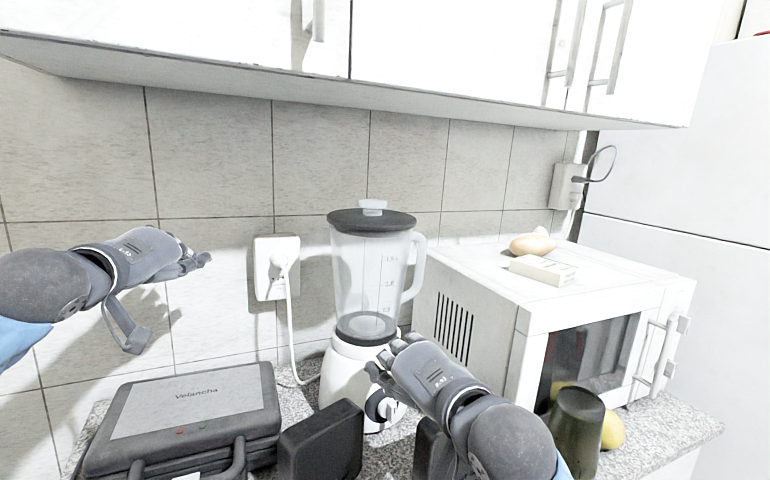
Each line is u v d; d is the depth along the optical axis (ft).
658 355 2.406
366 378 1.981
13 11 0.968
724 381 2.552
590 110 1.963
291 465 1.461
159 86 1.887
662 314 2.285
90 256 1.338
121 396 1.818
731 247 2.472
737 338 2.473
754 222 2.360
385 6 1.367
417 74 1.492
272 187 2.355
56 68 1.524
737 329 2.470
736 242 2.494
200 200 2.196
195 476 1.457
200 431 1.635
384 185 2.689
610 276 2.315
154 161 2.045
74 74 1.663
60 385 2.140
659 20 2.006
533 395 1.921
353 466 1.746
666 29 2.049
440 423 1.191
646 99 2.133
